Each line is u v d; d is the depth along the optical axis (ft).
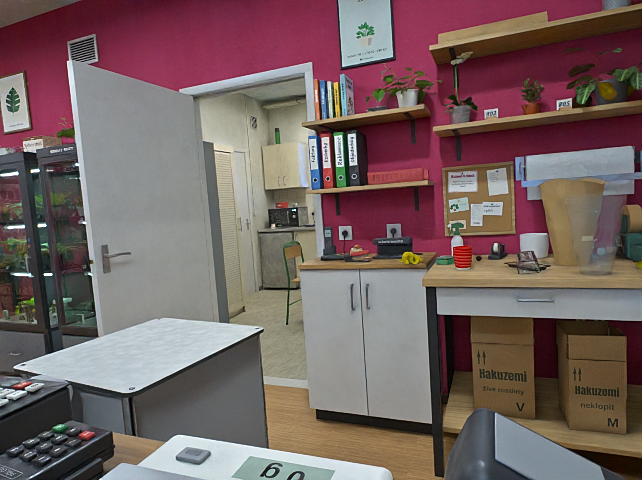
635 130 6.588
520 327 5.946
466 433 0.678
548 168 6.642
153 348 3.564
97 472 1.518
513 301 5.413
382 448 6.820
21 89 11.492
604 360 5.500
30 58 11.323
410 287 6.802
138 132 8.094
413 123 7.792
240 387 3.714
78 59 10.645
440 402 5.914
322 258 7.778
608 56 6.617
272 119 21.873
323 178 7.767
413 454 6.604
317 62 8.379
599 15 5.906
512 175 7.248
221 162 15.335
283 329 13.837
